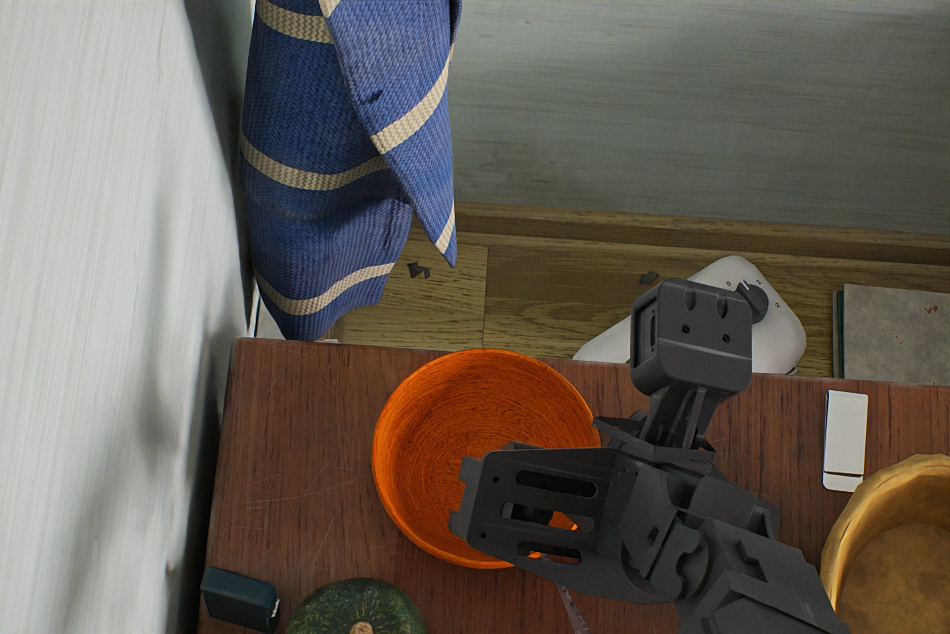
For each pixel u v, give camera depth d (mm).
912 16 1604
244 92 1004
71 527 661
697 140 1824
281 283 1149
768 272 2013
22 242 554
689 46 1669
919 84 1705
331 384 1008
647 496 739
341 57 832
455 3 884
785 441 1007
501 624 956
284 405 1001
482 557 941
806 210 1946
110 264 702
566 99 1765
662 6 1613
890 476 946
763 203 1938
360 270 1180
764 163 1859
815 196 1917
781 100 1746
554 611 961
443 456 983
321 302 1175
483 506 775
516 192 1943
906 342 1954
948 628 959
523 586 965
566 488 804
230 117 1041
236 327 1148
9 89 525
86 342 665
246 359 1012
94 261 670
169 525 910
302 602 920
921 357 1948
